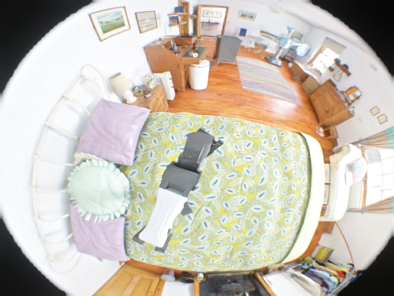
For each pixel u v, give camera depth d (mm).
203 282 857
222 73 2045
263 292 436
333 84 1093
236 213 667
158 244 211
